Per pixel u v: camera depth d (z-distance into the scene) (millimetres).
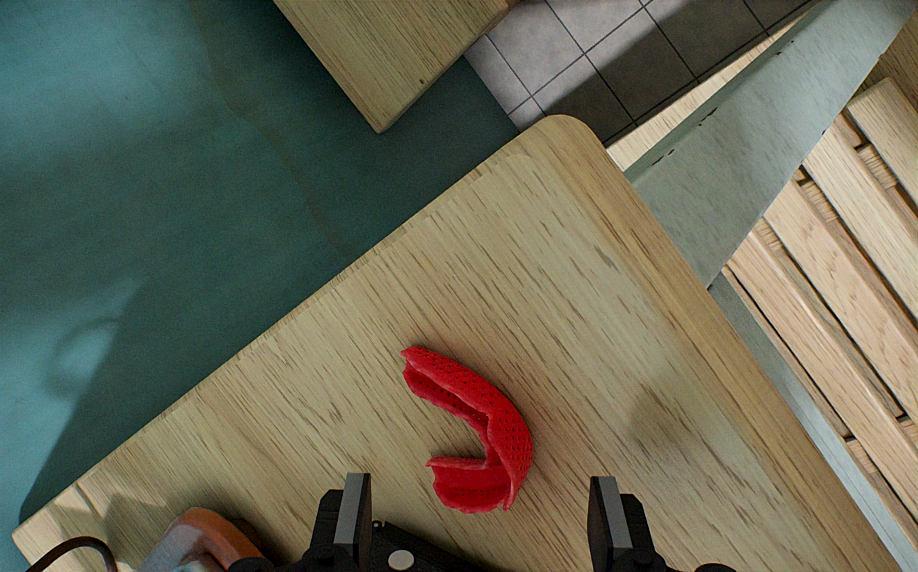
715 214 367
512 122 1272
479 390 314
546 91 1221
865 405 882
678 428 283
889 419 876
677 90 1116
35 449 770
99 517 582
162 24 1006
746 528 286
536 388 310
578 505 324
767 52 501
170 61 994
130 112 943
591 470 313
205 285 919
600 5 1121
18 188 845
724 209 373
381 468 380
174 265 908
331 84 1112
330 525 268
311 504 425
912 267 795
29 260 827
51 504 624
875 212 792
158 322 877
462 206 291
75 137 897
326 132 1080
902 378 847
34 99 887
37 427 777
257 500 452
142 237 900
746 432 271
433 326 324
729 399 271
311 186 1039
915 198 766
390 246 318
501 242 289
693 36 1074
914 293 804
